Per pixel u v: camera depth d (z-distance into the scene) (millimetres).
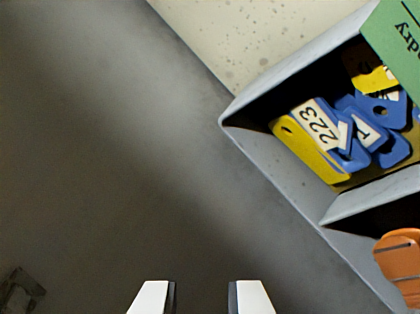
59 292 477
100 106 506
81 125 499
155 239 510
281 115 504
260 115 531
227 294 528
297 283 554
